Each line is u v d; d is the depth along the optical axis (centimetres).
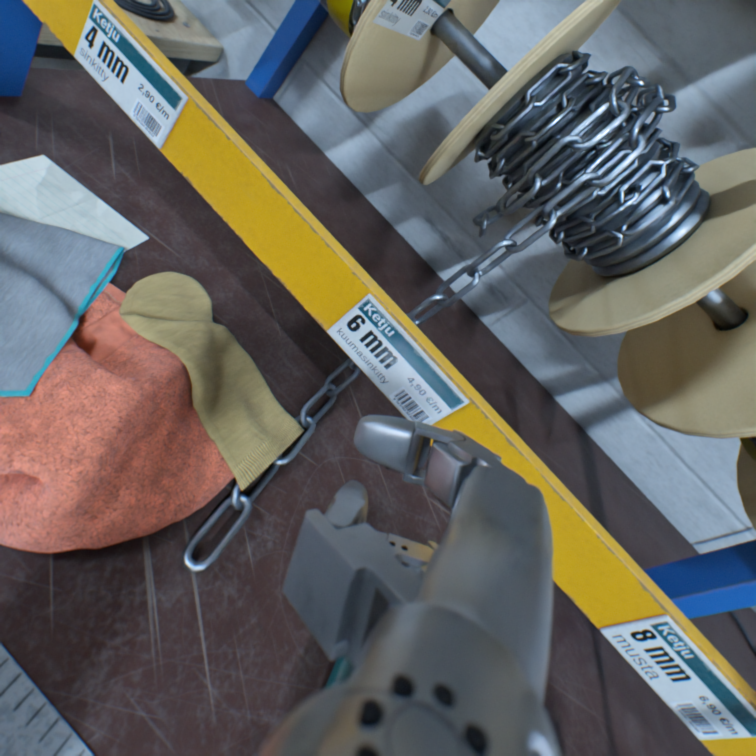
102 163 42.4
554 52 29.8
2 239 30.7
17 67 38.6
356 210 69.7
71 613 22.4
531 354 72.8
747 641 63.3
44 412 24.0
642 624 27.4
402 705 7.5
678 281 28.0
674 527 71.3
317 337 46.2
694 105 54.3
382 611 14.3
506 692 8.6
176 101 28.9
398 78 42.4
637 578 26.8
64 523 22.3
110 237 37.8
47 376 25.7
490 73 37.3
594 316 32.9
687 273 28.0
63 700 20.5
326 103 73.2
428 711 7.4
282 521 32.0
